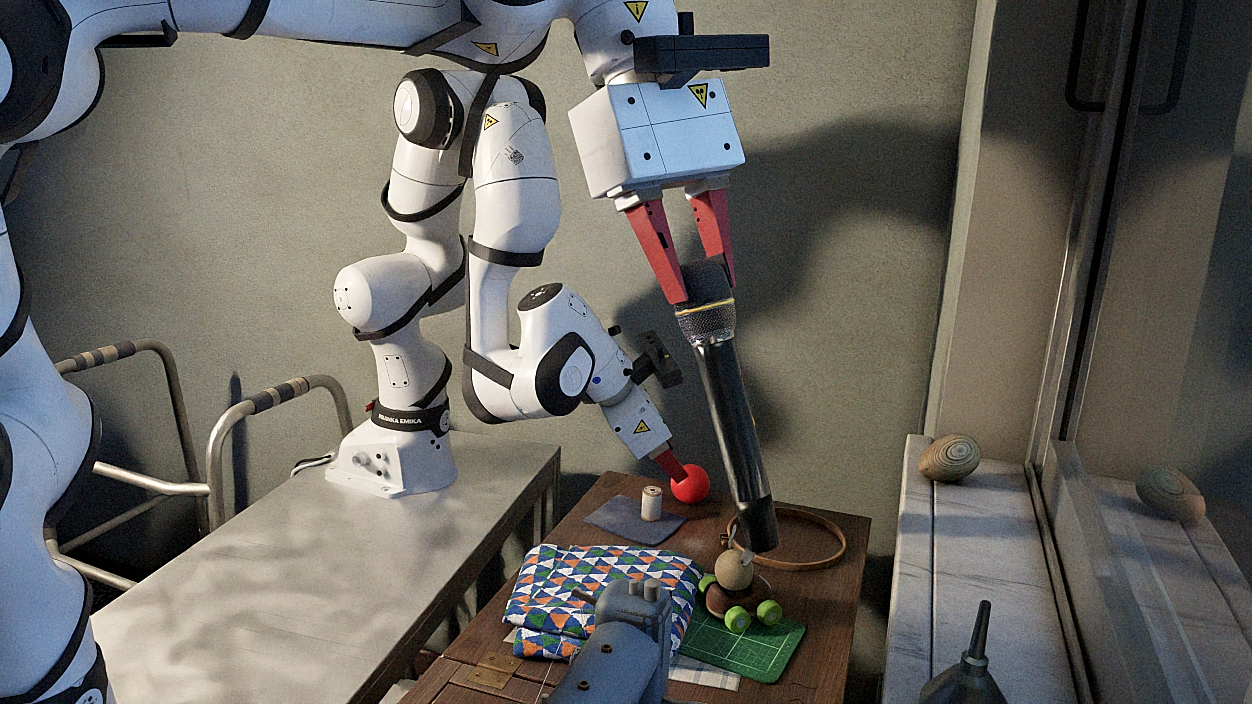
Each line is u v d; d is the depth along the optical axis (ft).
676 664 3.278
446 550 4.125
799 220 5.073
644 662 2.319
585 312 3.834
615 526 4.300
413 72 3.714
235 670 3.209
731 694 3.128
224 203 6.398
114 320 7.084
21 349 2.206
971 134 3.362
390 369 4.528
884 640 5.587
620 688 2.177
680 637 3.291
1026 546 2.373
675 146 2.360
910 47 4.640
